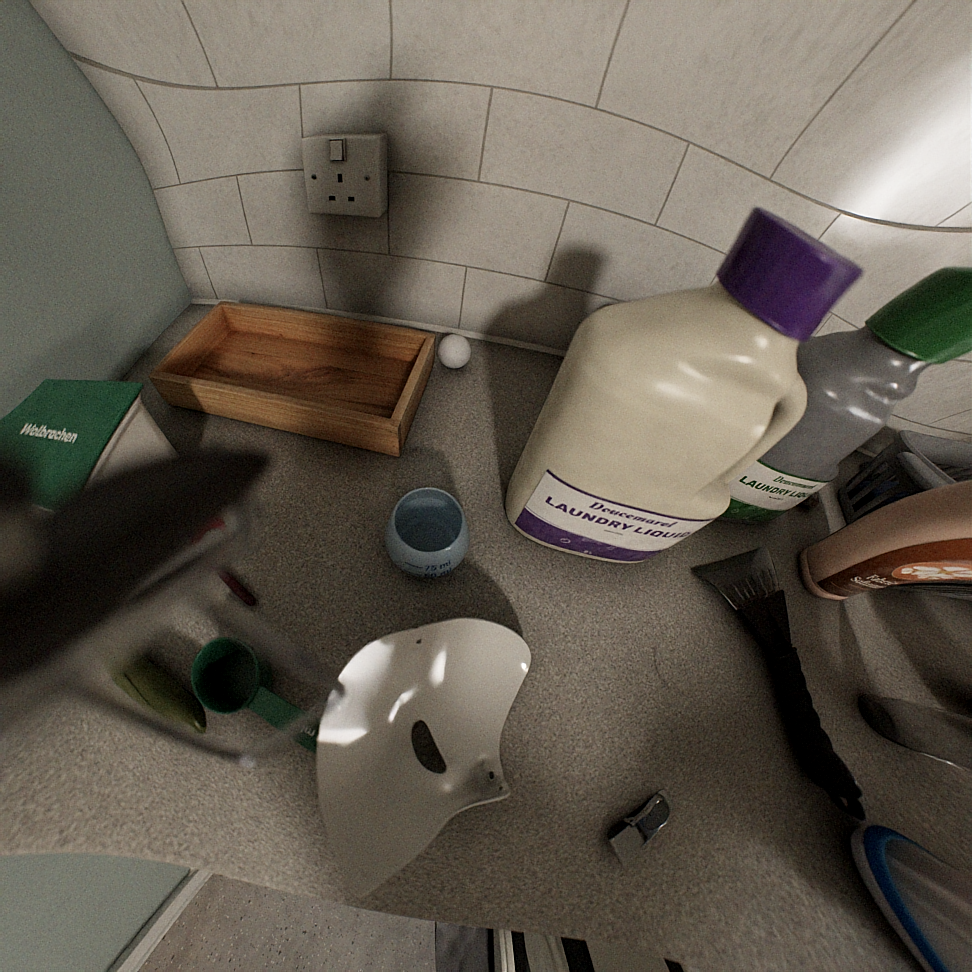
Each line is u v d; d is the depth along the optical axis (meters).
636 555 0.290
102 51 0.223
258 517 0.072
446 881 0.166
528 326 0.456
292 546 0.293
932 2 0.169
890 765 0.218
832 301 0.100
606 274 0.375
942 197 0.220
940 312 0.146
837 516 0.383
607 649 0.273
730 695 0.252
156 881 0.467
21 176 0.213
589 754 0.226
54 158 0.225
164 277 0.405
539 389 0.435
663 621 0.289
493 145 0.281
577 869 0.174
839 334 0.199
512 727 0.235
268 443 0.348
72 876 0.346
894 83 0.184
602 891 0.165
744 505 0.319
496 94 0.237
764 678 0.260
